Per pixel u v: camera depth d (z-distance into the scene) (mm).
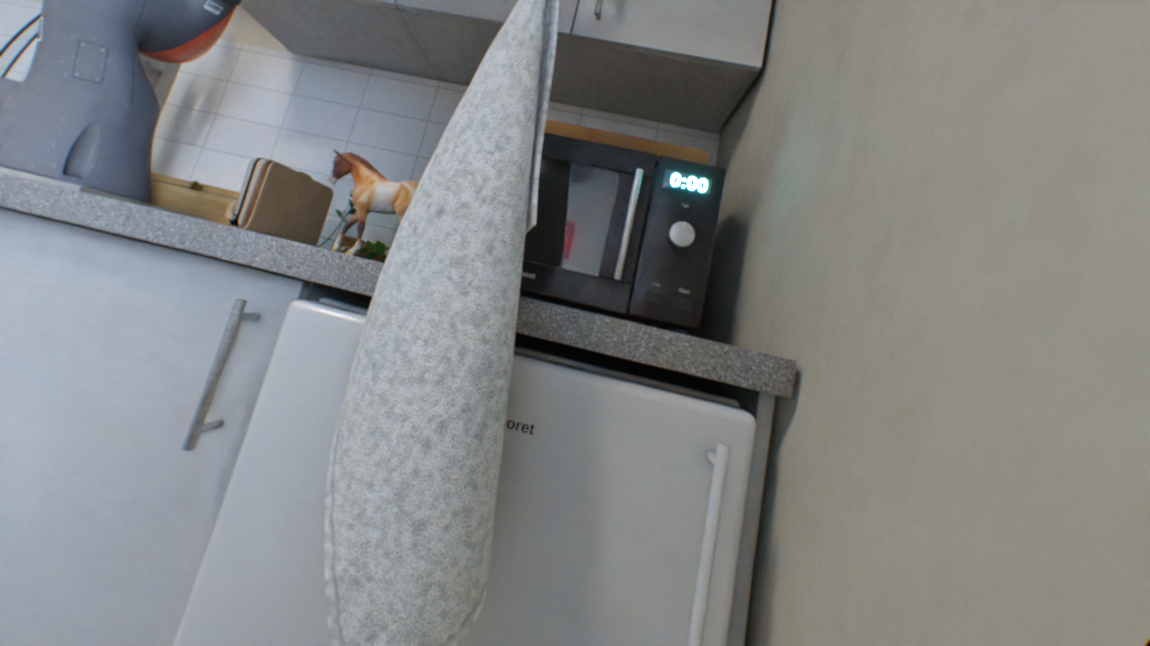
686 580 473
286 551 502
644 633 466
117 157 817
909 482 327
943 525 294
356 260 562
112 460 572
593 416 510
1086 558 216
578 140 802
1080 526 221
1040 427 248
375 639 371
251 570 500
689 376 803
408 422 407
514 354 538
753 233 781
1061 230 259
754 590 516
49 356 603
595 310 864
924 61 412
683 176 776
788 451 504
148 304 609
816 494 435
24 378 599
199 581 502
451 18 989
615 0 951
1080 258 246
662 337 522
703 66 941
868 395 390
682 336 521
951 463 297
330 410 529
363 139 1276
